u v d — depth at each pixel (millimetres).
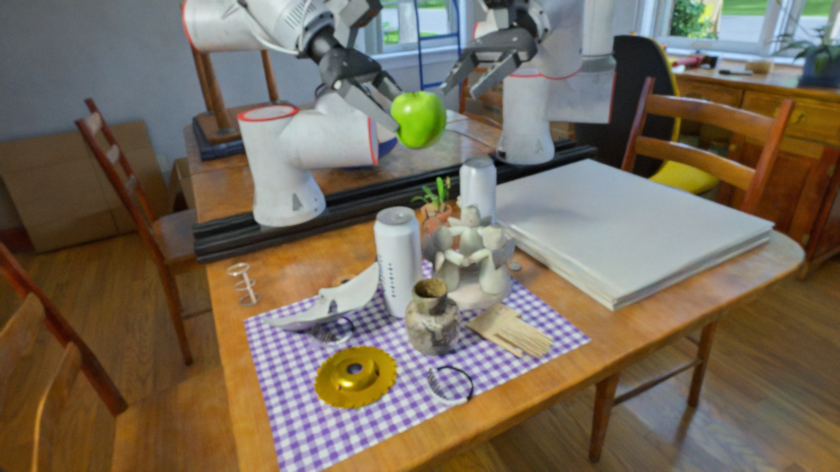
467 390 582
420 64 3015
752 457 1276
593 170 1146
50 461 677
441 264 695
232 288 823
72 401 1613
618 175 1108
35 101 2439
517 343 639
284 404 581
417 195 1052
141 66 2592
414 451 512
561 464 1292
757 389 1478
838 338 1654
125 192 1413
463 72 681
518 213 961
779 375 1523
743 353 1619
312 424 550
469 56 680
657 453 1304
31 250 2662
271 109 918
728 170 1151
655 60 1463
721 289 734
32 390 1673
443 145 1488
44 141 2494
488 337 657
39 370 1764
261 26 614
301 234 965
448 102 3587
